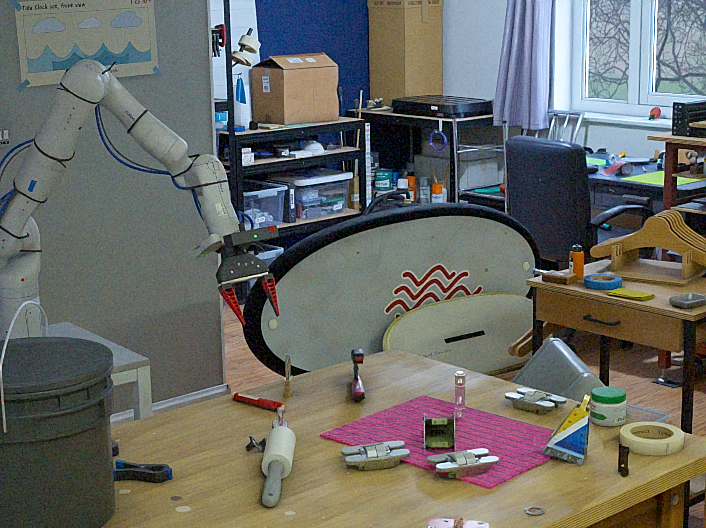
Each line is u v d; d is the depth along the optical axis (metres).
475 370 4.501
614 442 2.464
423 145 7.849
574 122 7.334
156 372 5.105
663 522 2.428
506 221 4.742
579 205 5.716
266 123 7.236
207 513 2.179
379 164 8.199
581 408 2.351
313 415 2.644
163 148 2.814
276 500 2.196
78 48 4.659
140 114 2.818
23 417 2.003
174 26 4.915
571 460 2.359
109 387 2.135
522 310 4.725
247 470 2.362
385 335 4.433
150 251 4.999
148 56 4.858
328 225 7.293
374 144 8.144
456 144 7.111
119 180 4.859
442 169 7.723
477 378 2.859
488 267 4.733
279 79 7.065
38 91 4.584
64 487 2.060
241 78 6.739
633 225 6.846
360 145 7.358
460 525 2.114
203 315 5.214
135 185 4.909
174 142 2.823
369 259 4.434
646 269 4.217
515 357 4.603
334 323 4.387
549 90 7.430
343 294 4.392
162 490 2.279
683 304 3.774
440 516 2.150
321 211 7.390
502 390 2.776
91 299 4.858
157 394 5.124
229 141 6.749
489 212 4.699
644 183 6.088
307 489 2.271
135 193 4.915
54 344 2.218
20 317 2.989
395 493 2.247
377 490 2.261
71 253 4.772
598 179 6.264
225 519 2.154
